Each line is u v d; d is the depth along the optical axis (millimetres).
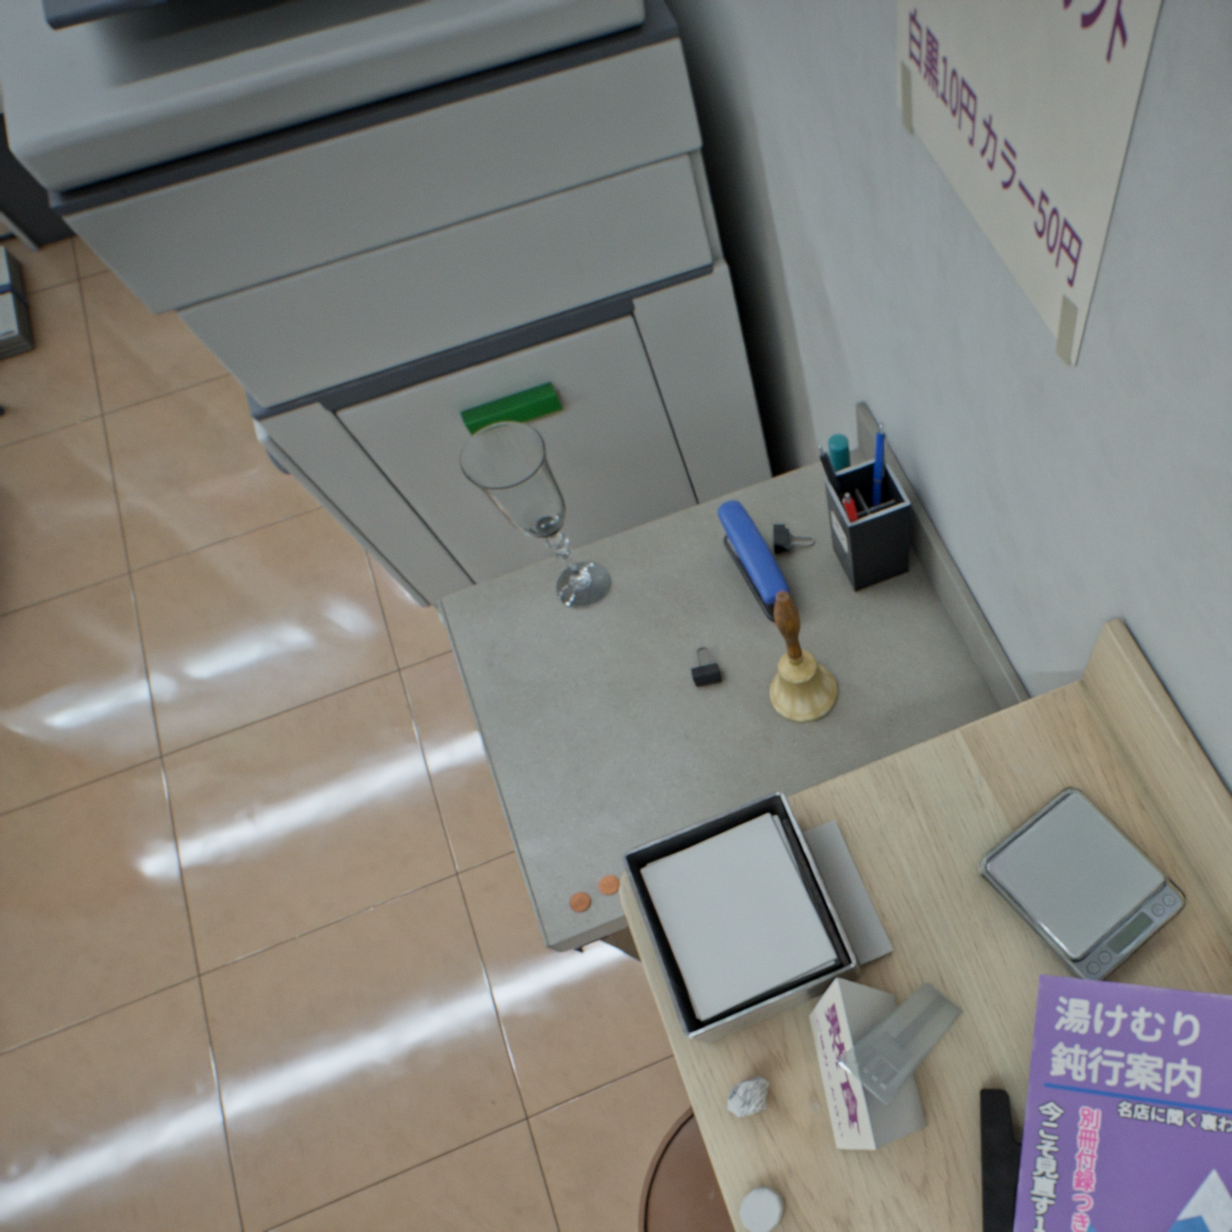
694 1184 765
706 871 499
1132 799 552
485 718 808
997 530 654
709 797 777
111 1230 1373
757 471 1255
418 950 1513
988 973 517
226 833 1593
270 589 1768
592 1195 1375
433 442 1002
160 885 1562
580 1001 1477
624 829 768
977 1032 506
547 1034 1460
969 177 478
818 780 780
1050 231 425
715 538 869
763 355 1236
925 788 557
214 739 1658
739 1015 462
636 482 1181
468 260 841
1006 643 740
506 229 829
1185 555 429
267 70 669
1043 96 387
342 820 1597
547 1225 1362
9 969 1517
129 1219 1378
